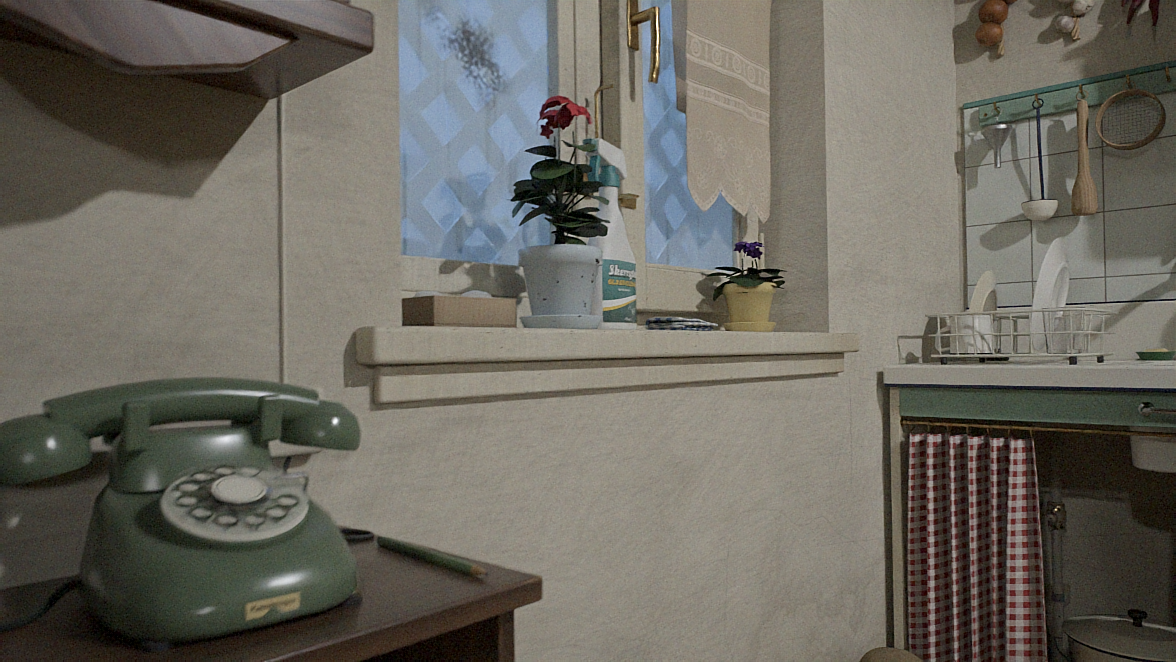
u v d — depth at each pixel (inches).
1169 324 68.73
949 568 63.57
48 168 22.80
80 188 23.39
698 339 44.16
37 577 22.43
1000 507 59.76
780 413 53.60
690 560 45.65
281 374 27.82
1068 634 59.26
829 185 59.66
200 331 25.83
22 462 18.87
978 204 79.57
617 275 43.97
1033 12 76.52
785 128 61.55
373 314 30.58
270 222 27.63
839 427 60.17
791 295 61.23
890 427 65.24
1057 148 74.91
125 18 18.84
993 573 59.29
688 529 45.56
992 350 62.71
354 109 30.14
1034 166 76.21
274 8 21.07
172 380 21.90
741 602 49.58
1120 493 71.85
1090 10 73.37
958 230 81.13
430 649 24.14
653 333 41.19
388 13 31.33
